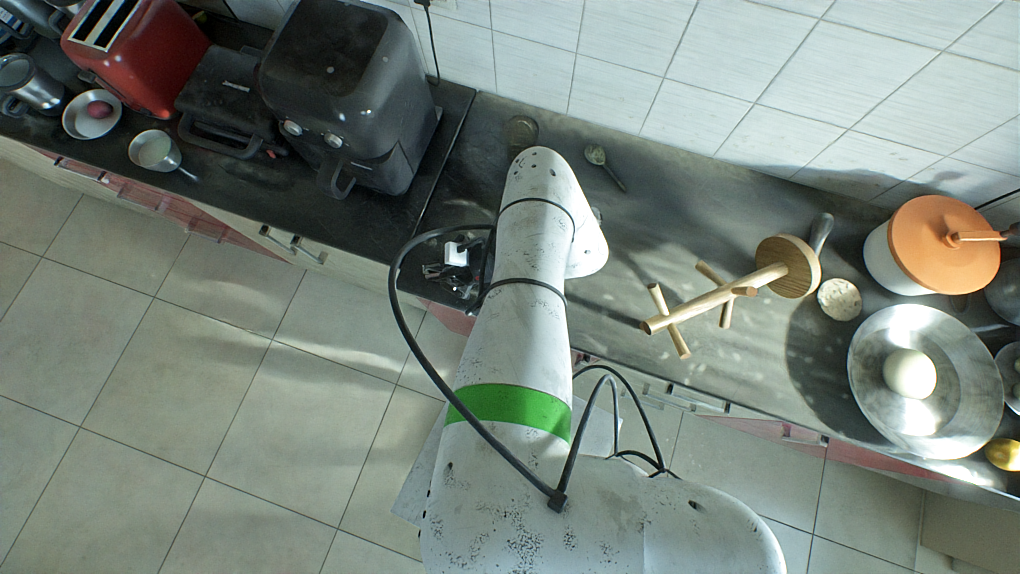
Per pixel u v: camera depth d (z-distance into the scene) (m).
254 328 1.847
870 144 0.886
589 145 1.077
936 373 0.940
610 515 0.314
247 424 1.748
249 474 1.701
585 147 1.087
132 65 0.967
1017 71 0.666
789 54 0.763
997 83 0.693
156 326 1.850
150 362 1.812
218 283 1.897
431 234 0.451
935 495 1.634
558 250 0.497
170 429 1.745
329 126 0.798
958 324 0.922
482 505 0.315
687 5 0.741
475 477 0.327
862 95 0.790
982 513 1.461
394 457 1.715
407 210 1.045
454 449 0.351
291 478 1.697
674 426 1.741
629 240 1.024
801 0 0.674
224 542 1.641
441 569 0.314
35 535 1.649
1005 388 0.932
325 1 0.816
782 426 1.139
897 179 0.949
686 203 1.047
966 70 0.690
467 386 0.383
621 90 0.973
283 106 0.794
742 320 0.975
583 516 0.313
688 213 1.041
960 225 0.890
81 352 1.824
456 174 1.069
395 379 1.791
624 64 0.902
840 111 0.836
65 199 2.001
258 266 1.916
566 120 1.106
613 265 1.009
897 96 0.769
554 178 0.543
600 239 0.658
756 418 1.187
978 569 1.525
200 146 1.091
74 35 0.945
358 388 1.783
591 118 1.095
